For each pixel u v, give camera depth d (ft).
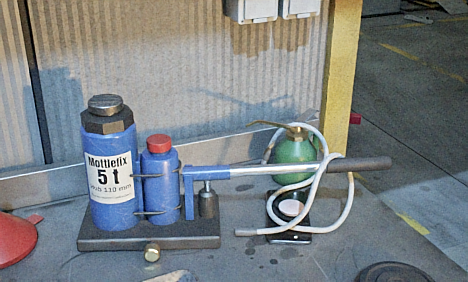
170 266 2.461
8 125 2.801
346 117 3.576
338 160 2.581
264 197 2.961
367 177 8.496
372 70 12.779
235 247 2.581
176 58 2.995
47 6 2.625
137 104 3.029
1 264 2.431
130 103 3.007
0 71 2.669
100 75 2.870
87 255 2.530
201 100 3.172
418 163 8.884
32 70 2.763
